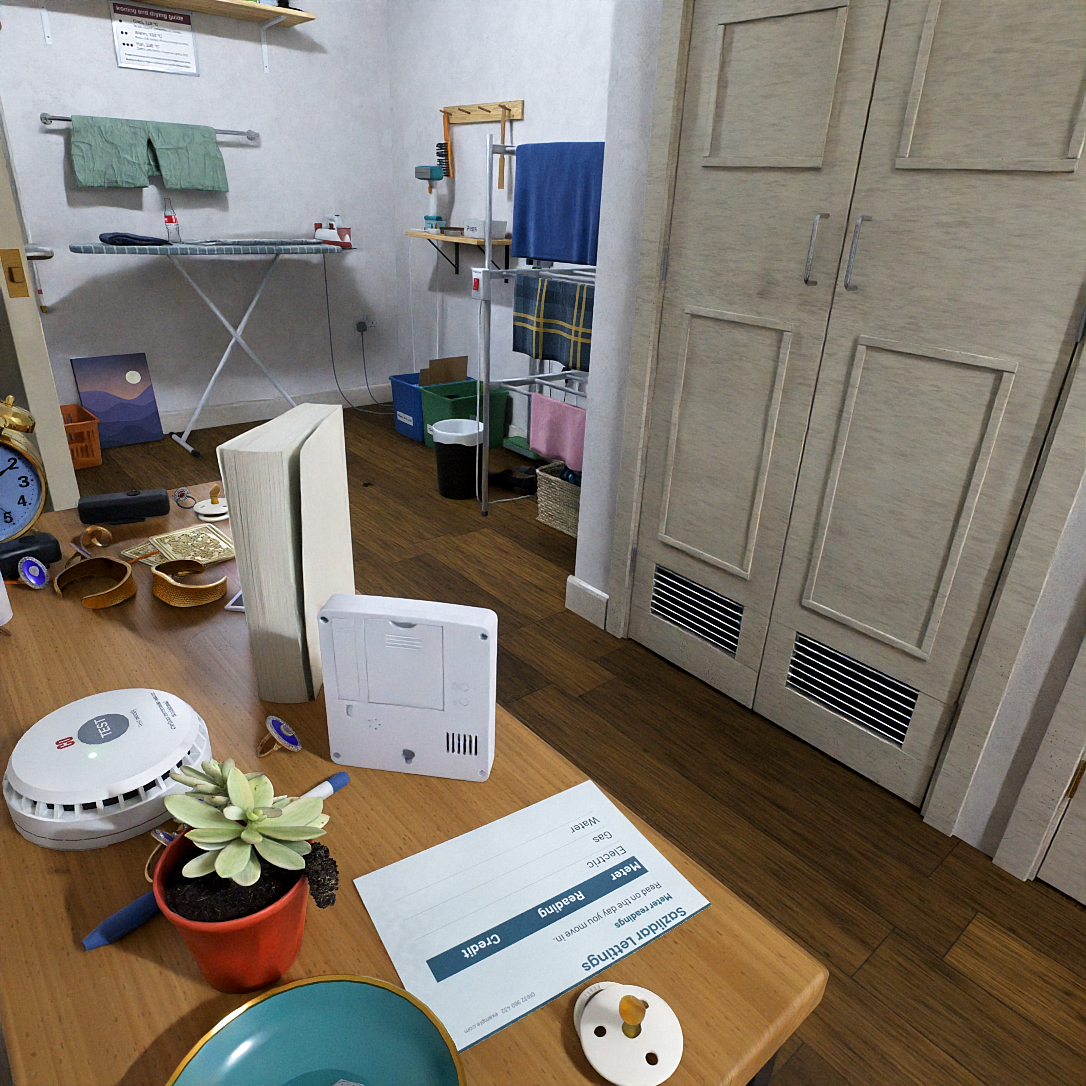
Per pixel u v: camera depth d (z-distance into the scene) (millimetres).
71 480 1142
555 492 2754
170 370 3575
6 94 2845
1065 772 1302
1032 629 1303
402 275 4109
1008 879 1411
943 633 1428
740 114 1483
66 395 3329
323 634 419
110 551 704
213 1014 316
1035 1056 1109
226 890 316
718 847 1453
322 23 3474
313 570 498
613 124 1725
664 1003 322
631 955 351
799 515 1606
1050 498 1221
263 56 3357
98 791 385
